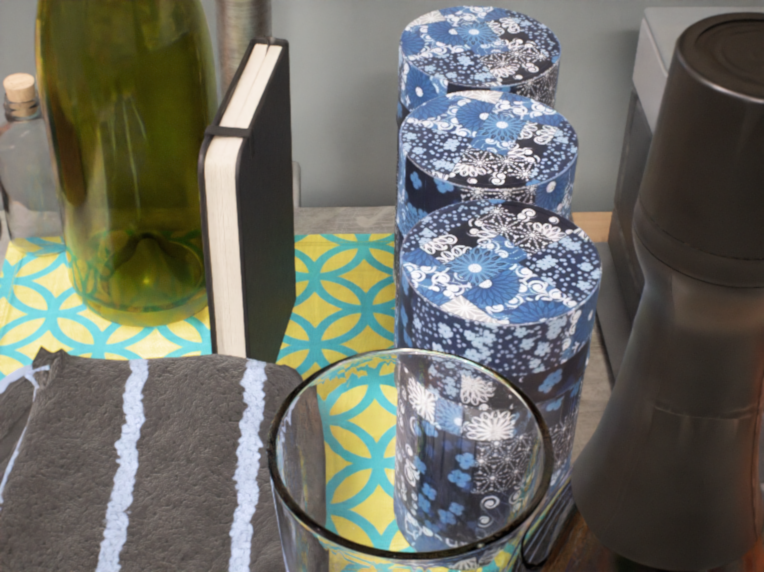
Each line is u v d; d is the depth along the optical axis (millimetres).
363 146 889
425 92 619
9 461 586
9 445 603
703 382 306
